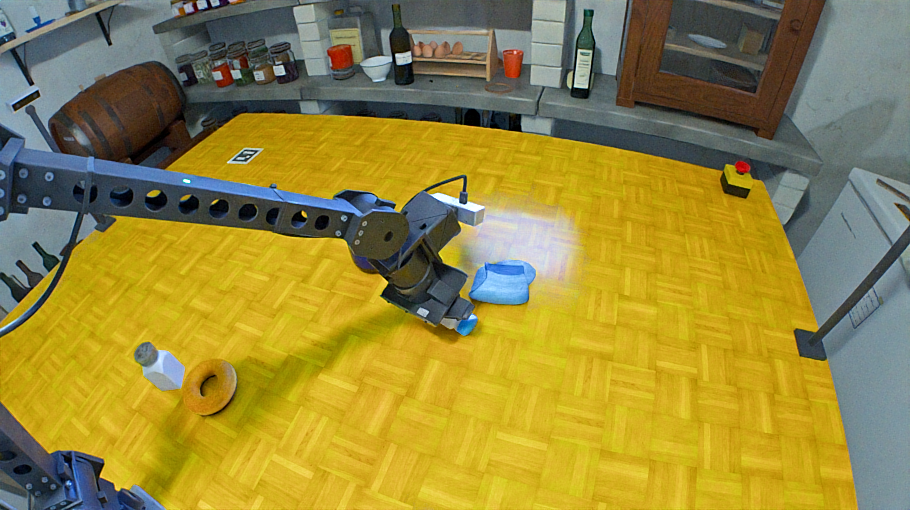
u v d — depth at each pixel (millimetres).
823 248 1185
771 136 1041
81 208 204
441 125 1171
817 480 409
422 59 1360
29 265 1230
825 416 473
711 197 883
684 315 641
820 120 1179
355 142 1125
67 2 1093
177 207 261
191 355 619
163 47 1632
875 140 1113
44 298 219
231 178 1038
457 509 449
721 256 738
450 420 538
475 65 1429
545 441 509
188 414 538
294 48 1753
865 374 841
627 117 1144
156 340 641
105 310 697
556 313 662
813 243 1258
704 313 641
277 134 1218
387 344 633
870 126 1091
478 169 983
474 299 692
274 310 689
